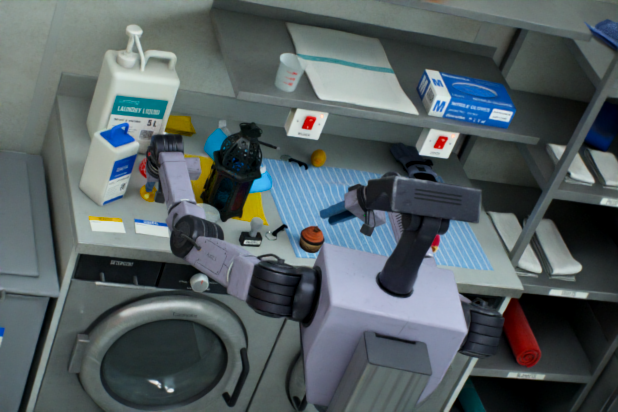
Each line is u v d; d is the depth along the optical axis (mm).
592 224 4230
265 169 3572
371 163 3908
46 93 3665
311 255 3459
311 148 3866
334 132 3959
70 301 3369
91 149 3286
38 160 3636
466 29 3848
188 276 3400
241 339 3539
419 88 3599
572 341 4296
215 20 3559
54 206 3510
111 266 3321
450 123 3532
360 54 3663
